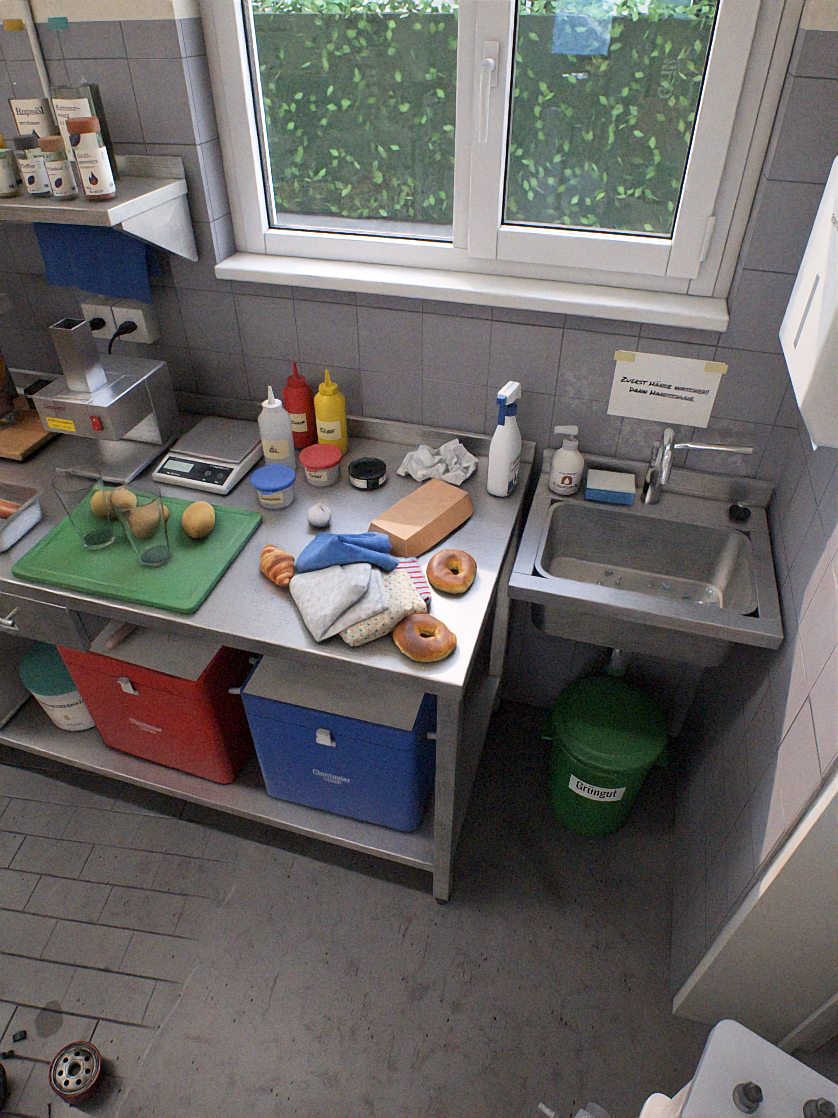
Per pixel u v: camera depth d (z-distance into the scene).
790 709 1.152
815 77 1.059
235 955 1.630
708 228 1.285
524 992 1.570
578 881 1.768
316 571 1.267
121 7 1.274
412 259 1.512
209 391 1.788
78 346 1.399
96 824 1.885
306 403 1.593
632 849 1.832
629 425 1.520
